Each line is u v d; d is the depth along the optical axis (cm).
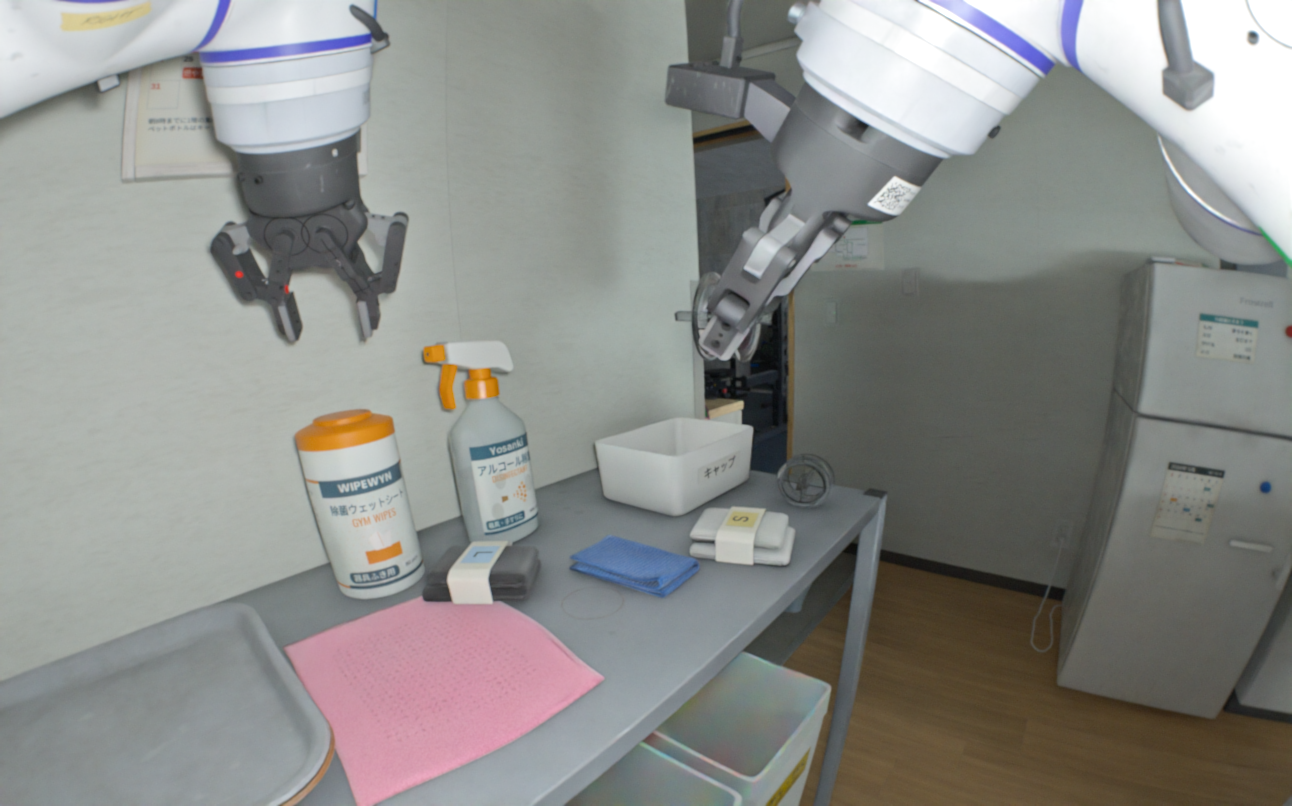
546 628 38.2
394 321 51.2
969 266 162.1
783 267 21.8
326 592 42.8
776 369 422.7
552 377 69.7
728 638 36.3
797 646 162.8
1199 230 17.8
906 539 206.0
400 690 30.4
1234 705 93.5
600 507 62.4
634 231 76.6
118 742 20.3
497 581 40.2
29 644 25.1
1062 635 140.1
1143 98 10.1
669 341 87.7
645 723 29.2
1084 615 114.6
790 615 181.0
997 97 15.0
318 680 30.5
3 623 23.2
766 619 40.1
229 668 29.7
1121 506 103.4
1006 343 162.0
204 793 18.8
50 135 20.6
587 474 75.3
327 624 37.8
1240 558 84.6
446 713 28.6
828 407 212.7
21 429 24.6
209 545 39.3
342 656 33.5
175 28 11.4
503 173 57.2
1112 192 123.5
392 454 41.9
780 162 21.7
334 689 29.8
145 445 33.8
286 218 26.9
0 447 23.2
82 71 9.4
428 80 46.4
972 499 184.4
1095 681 114.4
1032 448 165.5
